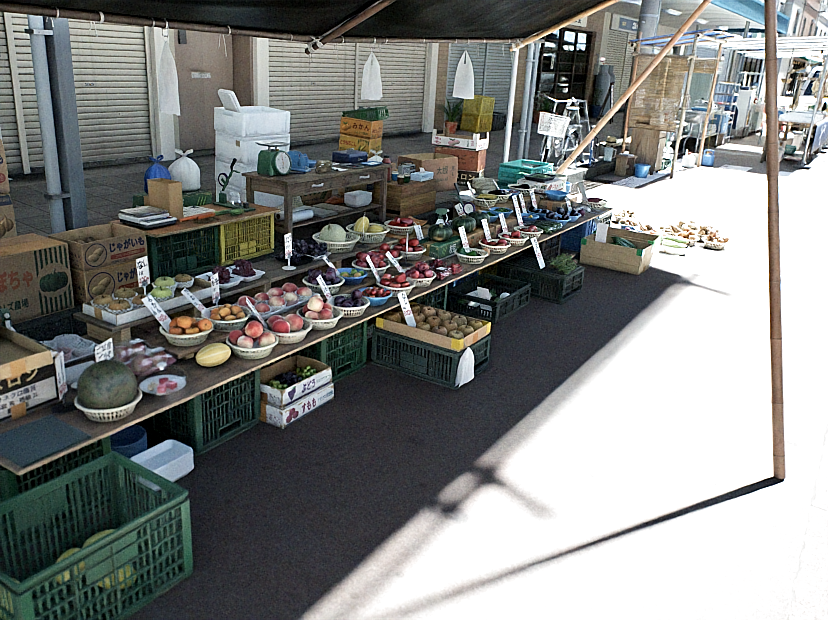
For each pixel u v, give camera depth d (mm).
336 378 3600
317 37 5257
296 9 4487
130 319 2929
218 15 4245
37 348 2373
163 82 4307
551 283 4930
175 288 3255
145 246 4197
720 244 6664
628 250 5704
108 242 3970
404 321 3832
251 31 4715
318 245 3900
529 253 5974
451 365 3551
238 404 3281
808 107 18403
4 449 2186
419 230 4627
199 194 5087
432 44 11858
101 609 2060
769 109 2681
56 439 2256
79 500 2238
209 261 4717
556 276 4886
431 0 5167
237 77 8903
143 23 4043
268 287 3590
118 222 4469
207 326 2904
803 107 20326
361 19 4988
